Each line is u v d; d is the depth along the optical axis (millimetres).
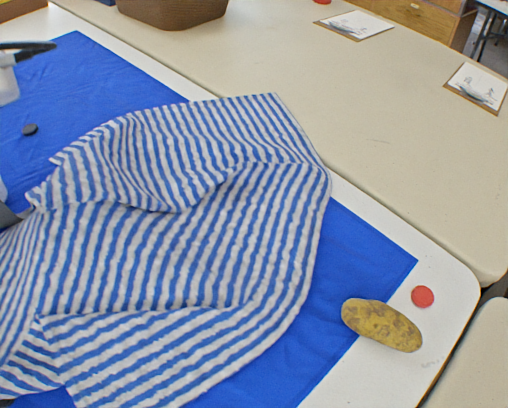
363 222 520
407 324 385
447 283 462
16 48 200
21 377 316
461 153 653
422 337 410
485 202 571
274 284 414
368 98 745
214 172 533
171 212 490
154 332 374
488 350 398
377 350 398
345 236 502
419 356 394
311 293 442
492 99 815
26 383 316
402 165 612
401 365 386
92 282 404
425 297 439
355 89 764
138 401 340
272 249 465
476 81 870
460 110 760
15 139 589
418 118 715
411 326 386
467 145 673
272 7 1062
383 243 498
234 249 470
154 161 557
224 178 512
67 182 393
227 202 520
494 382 370
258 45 867
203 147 570
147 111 650
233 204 518
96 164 442
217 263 449
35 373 327
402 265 476
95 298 401
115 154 525
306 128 656
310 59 838
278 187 534
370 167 601
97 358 350
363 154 622
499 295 1298
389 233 512
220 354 381
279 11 1042
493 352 396
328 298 438
